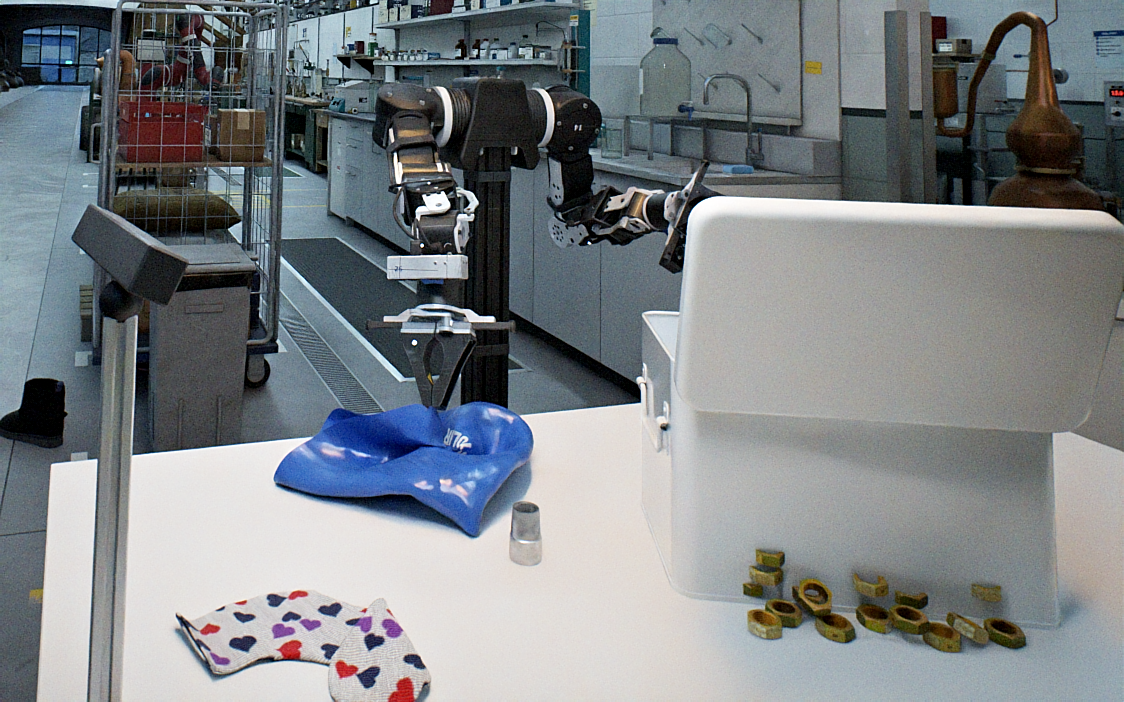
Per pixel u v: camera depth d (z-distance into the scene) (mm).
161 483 1002
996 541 779
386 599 791
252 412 3350
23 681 1862
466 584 817
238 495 978
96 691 555
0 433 3084
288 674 690
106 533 562
